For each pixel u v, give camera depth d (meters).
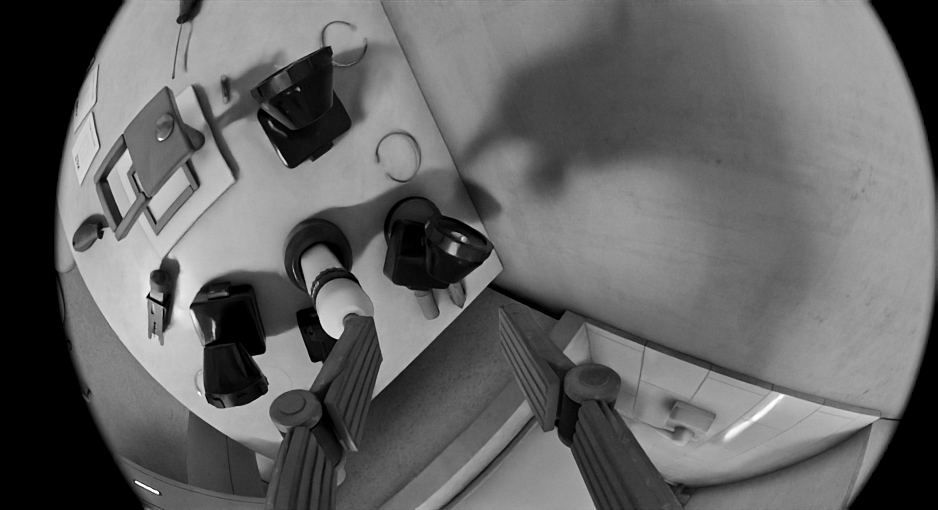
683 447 0.453
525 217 0.344
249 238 0.208
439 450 0.314
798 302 0.132
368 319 0.111
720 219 0.165
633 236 0.242
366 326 0.105
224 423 0.176
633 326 0.329
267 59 0.174
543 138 0.243
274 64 0.181
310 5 0.180
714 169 0.148
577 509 0.229
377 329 0.336
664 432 0.332
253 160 0.197
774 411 0.185
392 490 0.269
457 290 0.392
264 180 0.210
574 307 0.405
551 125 0.227
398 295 0.351
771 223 0.131
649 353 0.323
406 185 0.329
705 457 0.407
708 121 0.132
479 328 0.479
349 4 0.210
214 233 0.178
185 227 0.145
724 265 0.182
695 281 0.216
